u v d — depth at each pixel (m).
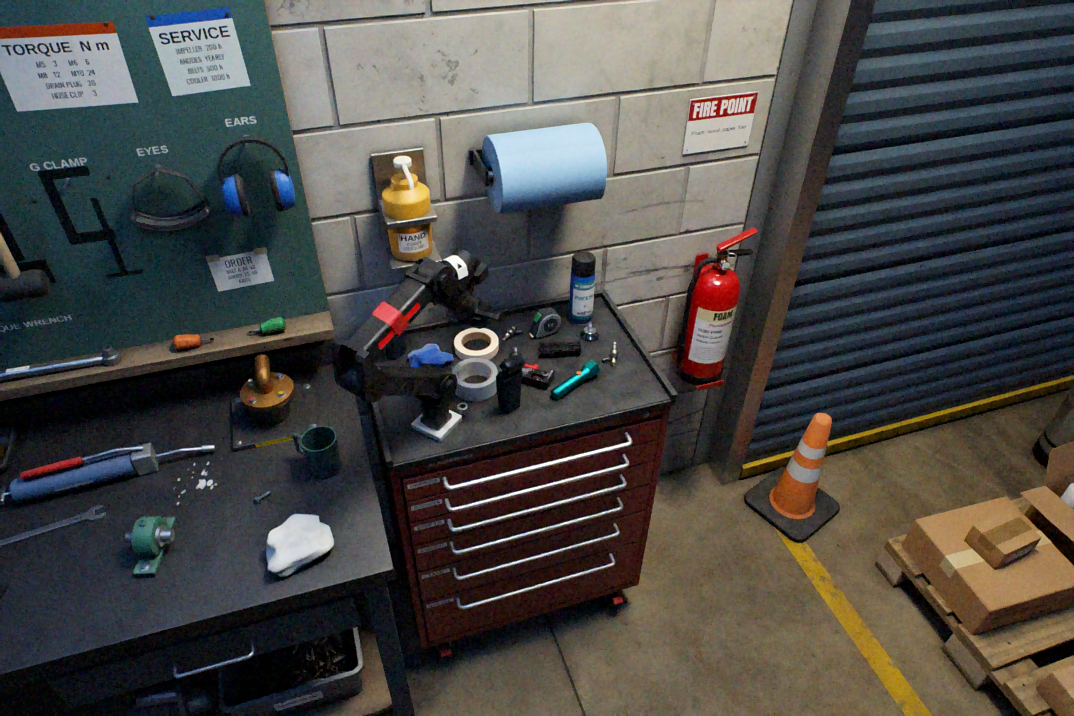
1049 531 2.432
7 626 1.397
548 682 2.244
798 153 2.008
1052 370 3.161
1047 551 2.288
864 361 2.688
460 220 1.884
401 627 2.375
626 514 2.064
